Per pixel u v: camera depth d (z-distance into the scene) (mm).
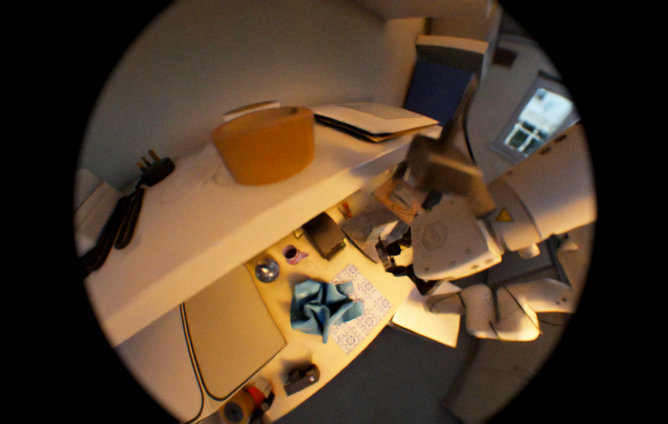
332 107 268
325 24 177
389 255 240
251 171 94
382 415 473
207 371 88
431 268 128
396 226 642
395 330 954
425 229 162
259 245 103
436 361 711
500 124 755
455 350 737
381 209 711
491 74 588
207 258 70
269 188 106
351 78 325
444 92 402
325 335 316
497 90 625
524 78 403
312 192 110
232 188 106
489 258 79
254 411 176
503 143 840
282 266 538
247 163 88
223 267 86
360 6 168
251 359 173
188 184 112
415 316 462
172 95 115
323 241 512
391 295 468
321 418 472
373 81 378
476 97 808
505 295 198
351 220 661
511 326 145
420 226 174
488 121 835
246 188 106
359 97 396
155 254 58
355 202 792
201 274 72
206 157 153
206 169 130
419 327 428
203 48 102
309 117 98
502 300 200
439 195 1082
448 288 526
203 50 104
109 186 68
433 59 444
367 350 854
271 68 196
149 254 57
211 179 116
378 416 471
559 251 110
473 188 69
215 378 89
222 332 167
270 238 108
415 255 159
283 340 340
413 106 549
